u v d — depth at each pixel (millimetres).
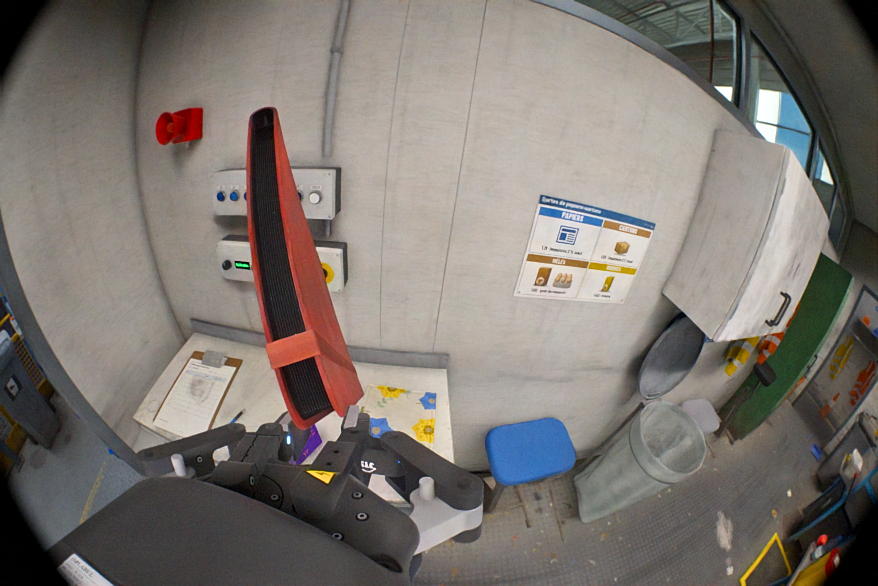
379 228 661
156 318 650
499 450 870
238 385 657
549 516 1144
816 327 783
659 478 1265
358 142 557
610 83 497
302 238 229
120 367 440
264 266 150
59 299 212
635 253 733
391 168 593
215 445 75
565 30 435
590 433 1298
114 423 351
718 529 710
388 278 730
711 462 1258
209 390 599
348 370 283
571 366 960
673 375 965
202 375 633
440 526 60
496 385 976
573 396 1068
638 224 685
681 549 713
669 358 925
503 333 848
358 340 831
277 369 121
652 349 856
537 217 666
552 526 1082
